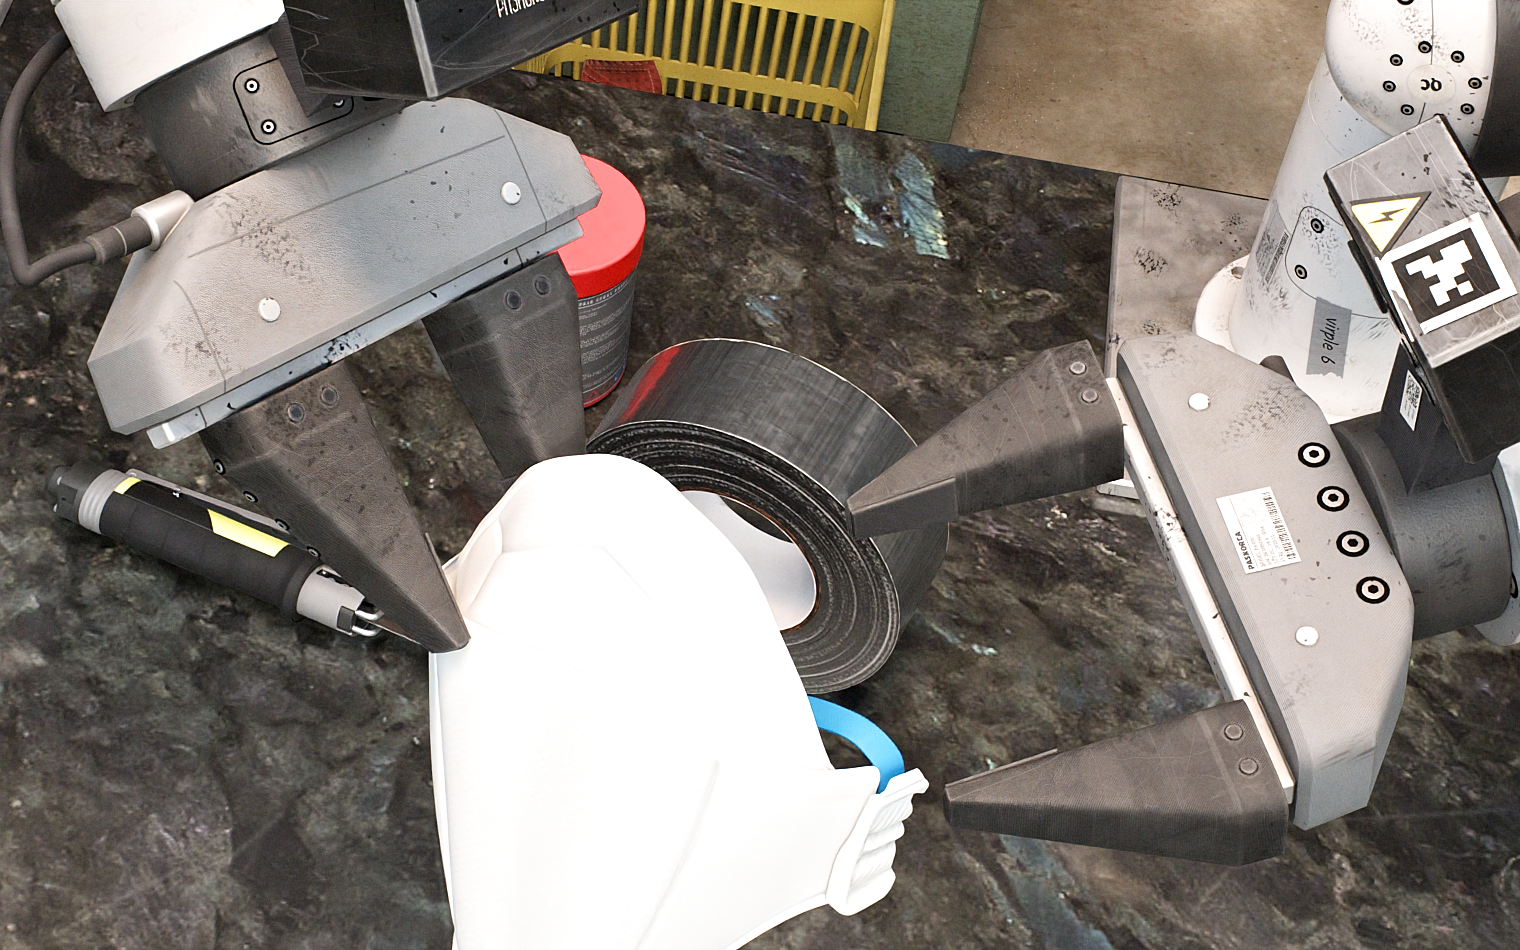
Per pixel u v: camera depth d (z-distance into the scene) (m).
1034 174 1.403
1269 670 0.688
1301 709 0.679
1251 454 0.728
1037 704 1.190
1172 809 0.676
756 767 0.662
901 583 1.094
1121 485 1.264
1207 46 2.881
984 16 2.872
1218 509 0.718
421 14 0.589
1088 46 2.860
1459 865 1.161
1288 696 0.682
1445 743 1.201
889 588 1.091
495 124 0.711
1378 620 0.693
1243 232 1.377
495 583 0.709
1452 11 1.032
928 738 1.173
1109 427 0.751
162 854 1.095
